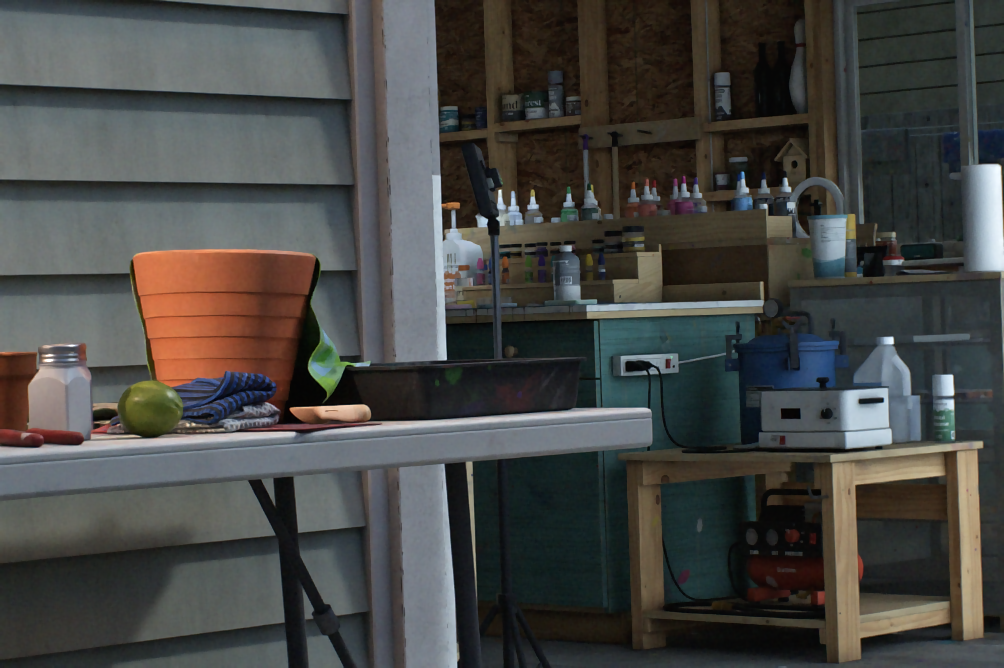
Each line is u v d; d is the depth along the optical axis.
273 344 3.153
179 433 3.009
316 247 3.868
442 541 3.980
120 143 3.634
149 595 3.650
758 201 11.802
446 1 12.979
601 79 12.304
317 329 3.236
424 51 3.980
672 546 7.708
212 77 3.743
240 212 3.780
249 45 3.797
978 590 7.425
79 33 3.595
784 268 8.085
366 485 3.916
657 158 12.161
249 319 3.132
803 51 11.520
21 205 3.526
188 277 3.122
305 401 3.255
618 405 7.566
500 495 5.993
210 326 3.126
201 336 3.129
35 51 3.542
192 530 3.698
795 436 7.176
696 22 11.821
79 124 3.592
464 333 7.825
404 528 3.928
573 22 12.465
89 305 3.596
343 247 3.904
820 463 7.020
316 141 3.877
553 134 12.558
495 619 7.880
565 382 3.336
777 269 8.063
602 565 7.508
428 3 3.993
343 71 3.913
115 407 3.272
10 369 2.925
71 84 3.575
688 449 7.385
